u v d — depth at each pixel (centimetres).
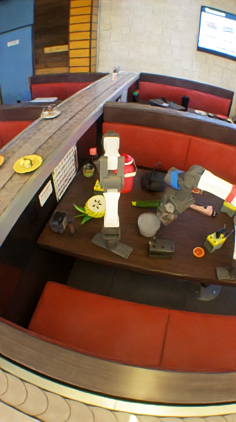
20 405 33.5
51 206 123.2
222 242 108.1
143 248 110.5
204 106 302.3
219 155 168.2
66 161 128.5
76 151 140.2
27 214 98.3
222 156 168.0
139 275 181.1
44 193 109.8
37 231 111.3
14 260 91.8
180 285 175.2
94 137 172.4
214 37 220.1
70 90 298.7
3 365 41.0
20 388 37.5
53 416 33.2
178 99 305.8
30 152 111.7
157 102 235.6
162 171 200.4
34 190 97.1
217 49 233.6
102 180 82.0
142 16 228.3
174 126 164.9
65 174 131.4
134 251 109.0
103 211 119.2
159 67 290.1
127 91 245.8
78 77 284.3
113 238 103.4
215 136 161.2
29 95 329.7
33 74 298.3
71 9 205.7
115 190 86.9
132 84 269.5
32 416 32.3
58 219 112.5
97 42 269.2
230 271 98.2
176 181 85.4
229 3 170.2
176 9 206.5
